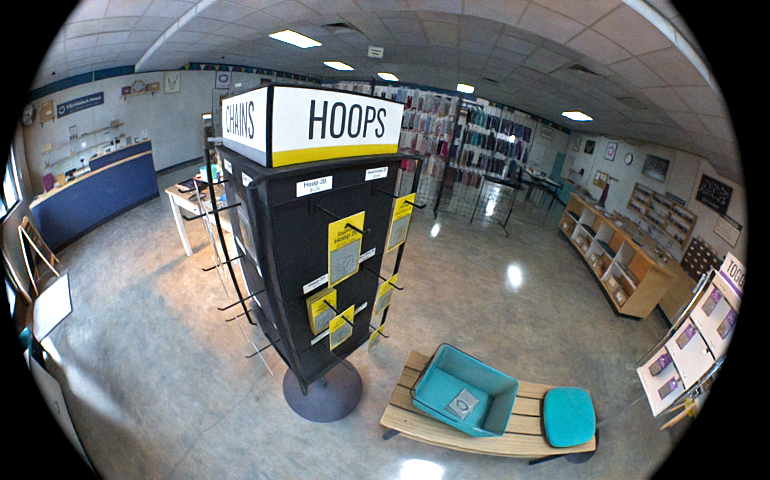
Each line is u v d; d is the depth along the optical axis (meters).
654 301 1.179
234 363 1.040
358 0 1.603
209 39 2.126
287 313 0.387
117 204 1.976
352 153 0.355
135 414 0.425
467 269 2.268
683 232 1.232
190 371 0.871
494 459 0.646
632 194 2.928
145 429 0.393
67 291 0.650
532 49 2.005
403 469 0.655
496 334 1.506
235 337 1.207
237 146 0.324
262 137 0.243
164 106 3.379
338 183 0.353
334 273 0.316
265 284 0.274
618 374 0.890
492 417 0.573
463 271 2.230
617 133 3.337
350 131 0.330
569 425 0.430
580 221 2.976
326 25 2.706
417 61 4.571
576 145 6.019
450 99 7.959
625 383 0.773
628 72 0.872
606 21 0.513
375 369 1.214
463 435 0.551
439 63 4.345
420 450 0.755
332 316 0.461
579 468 0.365
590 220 2.873
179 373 0.823
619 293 1.630
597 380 0.930
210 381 0.875
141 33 1.099
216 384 0.875
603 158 4.317
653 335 1.099
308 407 0.907
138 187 2.340
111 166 1.689
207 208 1.204
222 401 0.799
